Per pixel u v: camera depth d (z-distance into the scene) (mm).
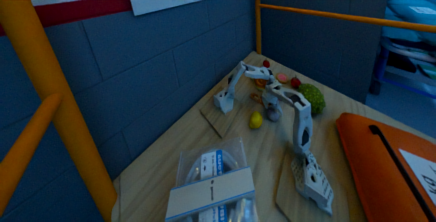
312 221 305
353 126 416
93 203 382
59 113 269
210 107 596
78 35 327
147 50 453
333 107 565
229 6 771
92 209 381
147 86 464
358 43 657
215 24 696
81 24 329
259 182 378
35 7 277
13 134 272
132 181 401
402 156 332
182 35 551
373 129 381
